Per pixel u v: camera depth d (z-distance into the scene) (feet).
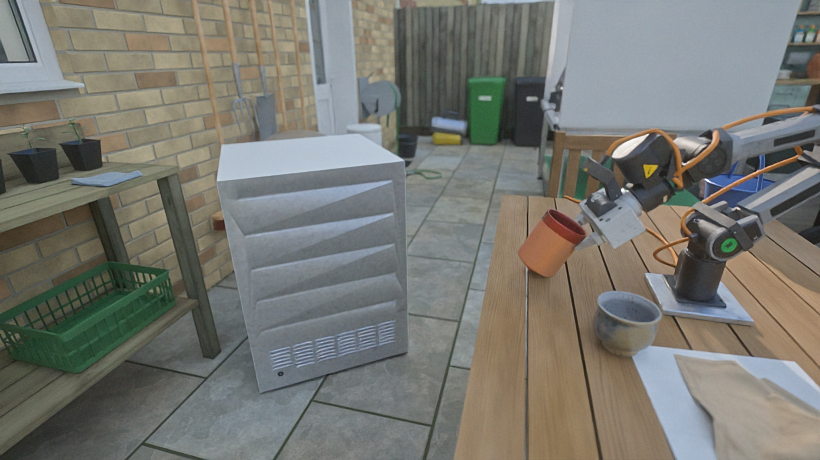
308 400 4.929
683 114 7.578
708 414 1.743
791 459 1.498
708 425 1.692
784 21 6.732
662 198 2.194
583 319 2.380
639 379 1.937
